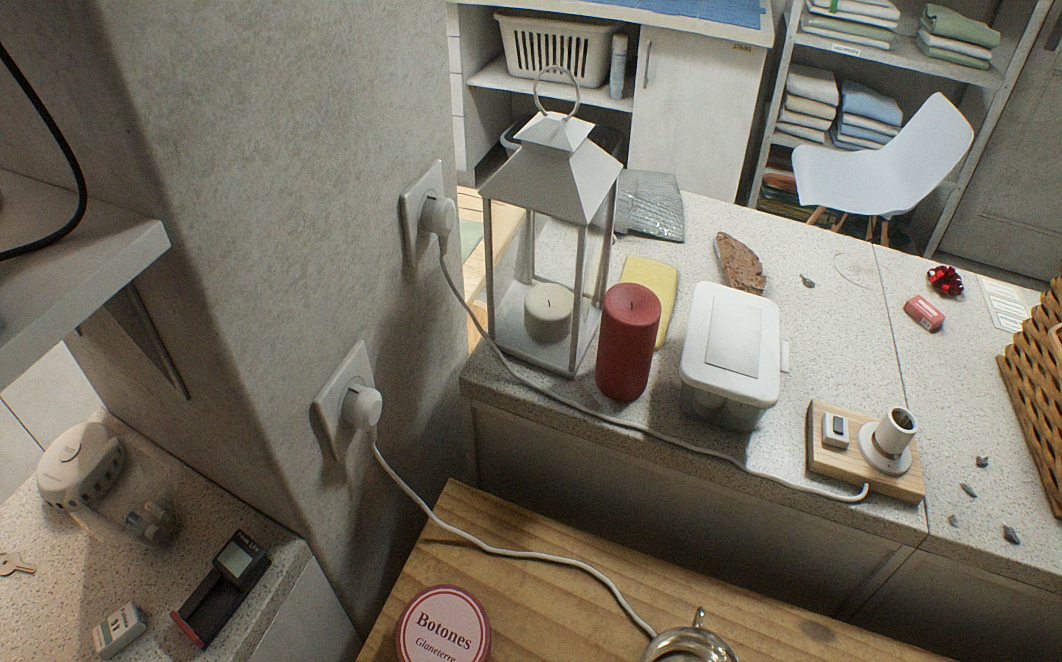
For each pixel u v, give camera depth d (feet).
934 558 1.693
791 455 1.902
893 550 1.776
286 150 1.276
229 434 1.486
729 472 1.885
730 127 6.381
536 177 1.817
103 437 1.851
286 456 1.534
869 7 5.609
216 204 1.104
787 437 1.960
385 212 1.789
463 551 2.037
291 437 1.542
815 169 6.024
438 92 1.933
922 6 6.088
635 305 1.990
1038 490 1.715
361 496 2.034
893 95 6.838
